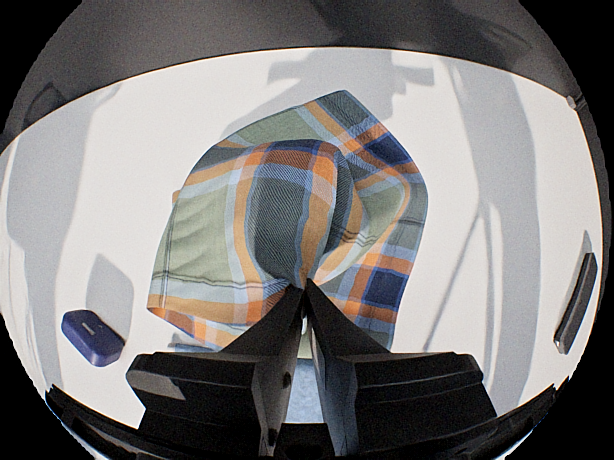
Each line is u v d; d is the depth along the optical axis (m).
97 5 0.121
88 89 0.241
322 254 0.141
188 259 0.164
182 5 0.169
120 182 0.232
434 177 0.233
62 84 0.207
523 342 0.211
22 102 0.178
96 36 0.164
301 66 0.247
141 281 0.220
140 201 0.229
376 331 0.200
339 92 0.237
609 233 0.187
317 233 0.125
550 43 0.143
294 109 0.234
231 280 0.143
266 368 0.056
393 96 0.243
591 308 0.210
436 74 0.248
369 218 0.156
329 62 0.248
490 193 0.231
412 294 0.219
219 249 0.149
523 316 0.215
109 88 0.247
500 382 0.205
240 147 0.199
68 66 0.184
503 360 0.209
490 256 0.223
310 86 0.244
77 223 0.227
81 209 0.228
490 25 0.181
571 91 0.223
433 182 0.232
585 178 0.237
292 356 0.091
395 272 0.220
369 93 0.243
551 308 0.215
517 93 0.249
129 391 0.205
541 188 0.233
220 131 0.238
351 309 0.211
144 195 0.230
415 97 0.244
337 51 0.250
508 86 0.250
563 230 0.227
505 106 0.246
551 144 0.241
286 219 0.121
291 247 0.117
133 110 0.242
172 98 0.243
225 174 0.158
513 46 0.200
